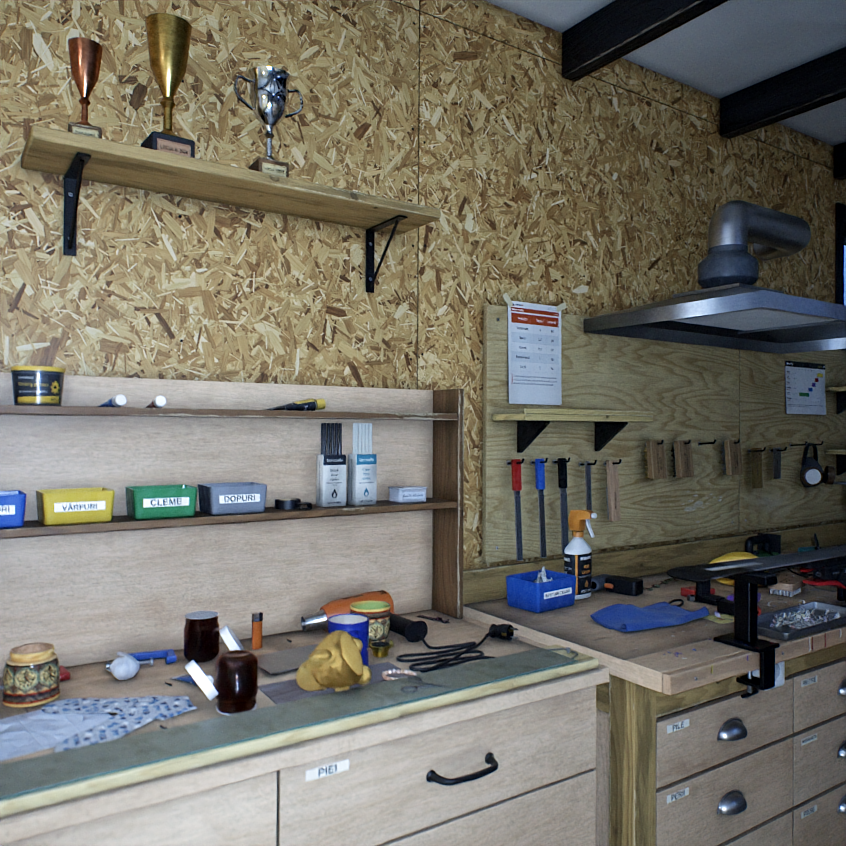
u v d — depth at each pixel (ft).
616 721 5.150
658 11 6.461
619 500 7.610
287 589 5.670
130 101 5.160
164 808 3.360
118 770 3.239
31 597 4.701
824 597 6.963
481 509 6.874
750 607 5.354
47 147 4.413
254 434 5.528
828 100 7.936
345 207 5.579
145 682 4.539
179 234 5.345
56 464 4.783
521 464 7.062
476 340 6.848
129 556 5.031
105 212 5.067
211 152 5.477
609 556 7.639
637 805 5.034
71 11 4.953
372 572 6.088
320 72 5.974
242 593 5.472
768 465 9.359
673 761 5.257
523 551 7.072
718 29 7.390
